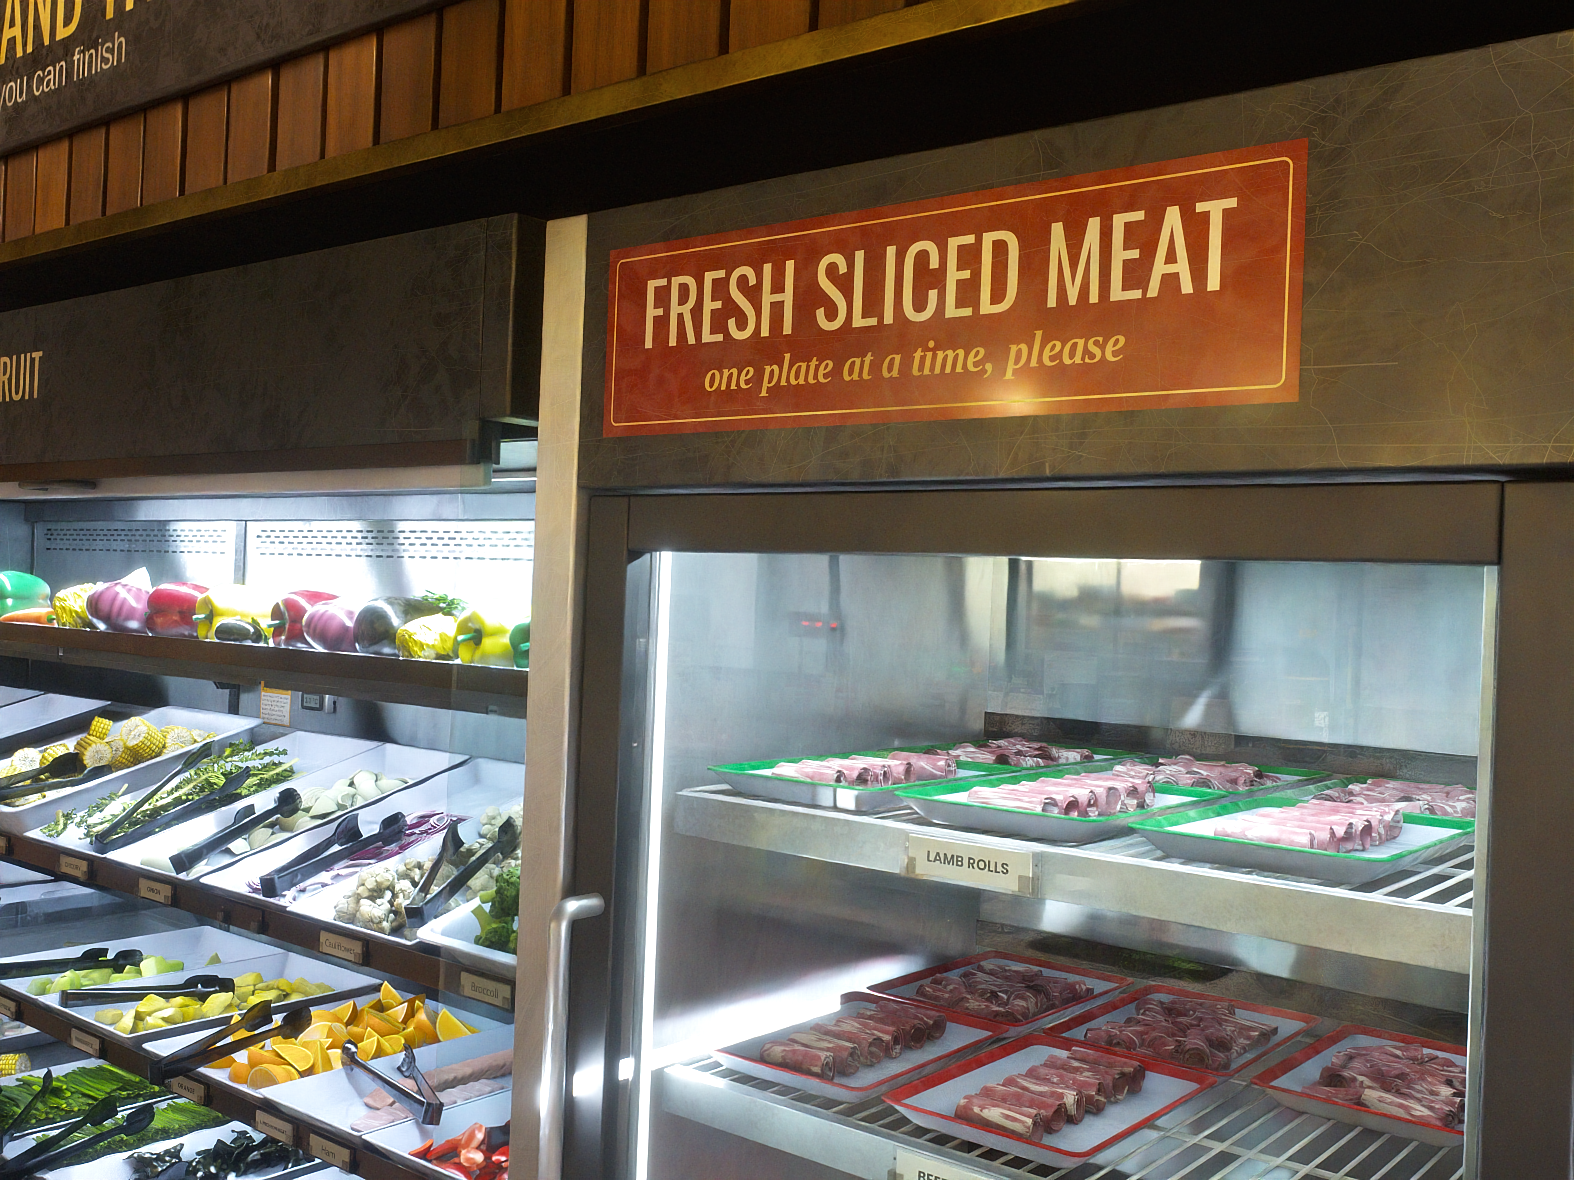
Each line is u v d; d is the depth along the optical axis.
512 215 1.305
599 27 1.432
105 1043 2.192
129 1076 2.552
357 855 2.009
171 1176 2.196
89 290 2.396
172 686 3.005
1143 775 1.377
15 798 2.295
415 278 1.388
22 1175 2.141
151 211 1.935
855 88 1.307
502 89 1.519
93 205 2.051
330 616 2.130
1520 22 1.107
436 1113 1.808
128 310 1.720
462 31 1.563
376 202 1.767
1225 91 1.278
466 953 1.564
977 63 1.235
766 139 1.463
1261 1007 1.496
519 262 1.306
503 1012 2.354
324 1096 1.965
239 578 2.857
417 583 2.522
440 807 2.181
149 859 2.029
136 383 1.704
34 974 2.402
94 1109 2.322
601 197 1.704
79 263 2.187
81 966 2.467
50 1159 2.177
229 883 1.951
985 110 1.352
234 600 2.353
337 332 1.462
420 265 1.384
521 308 1.309
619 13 1.416
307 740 2.541
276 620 2.238
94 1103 2.466
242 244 2.019
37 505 3.348
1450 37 1.141
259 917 1.872
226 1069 2.094
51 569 3.343
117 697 3.142
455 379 1.347
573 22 1.474
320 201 1.772
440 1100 1.962
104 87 1.998
